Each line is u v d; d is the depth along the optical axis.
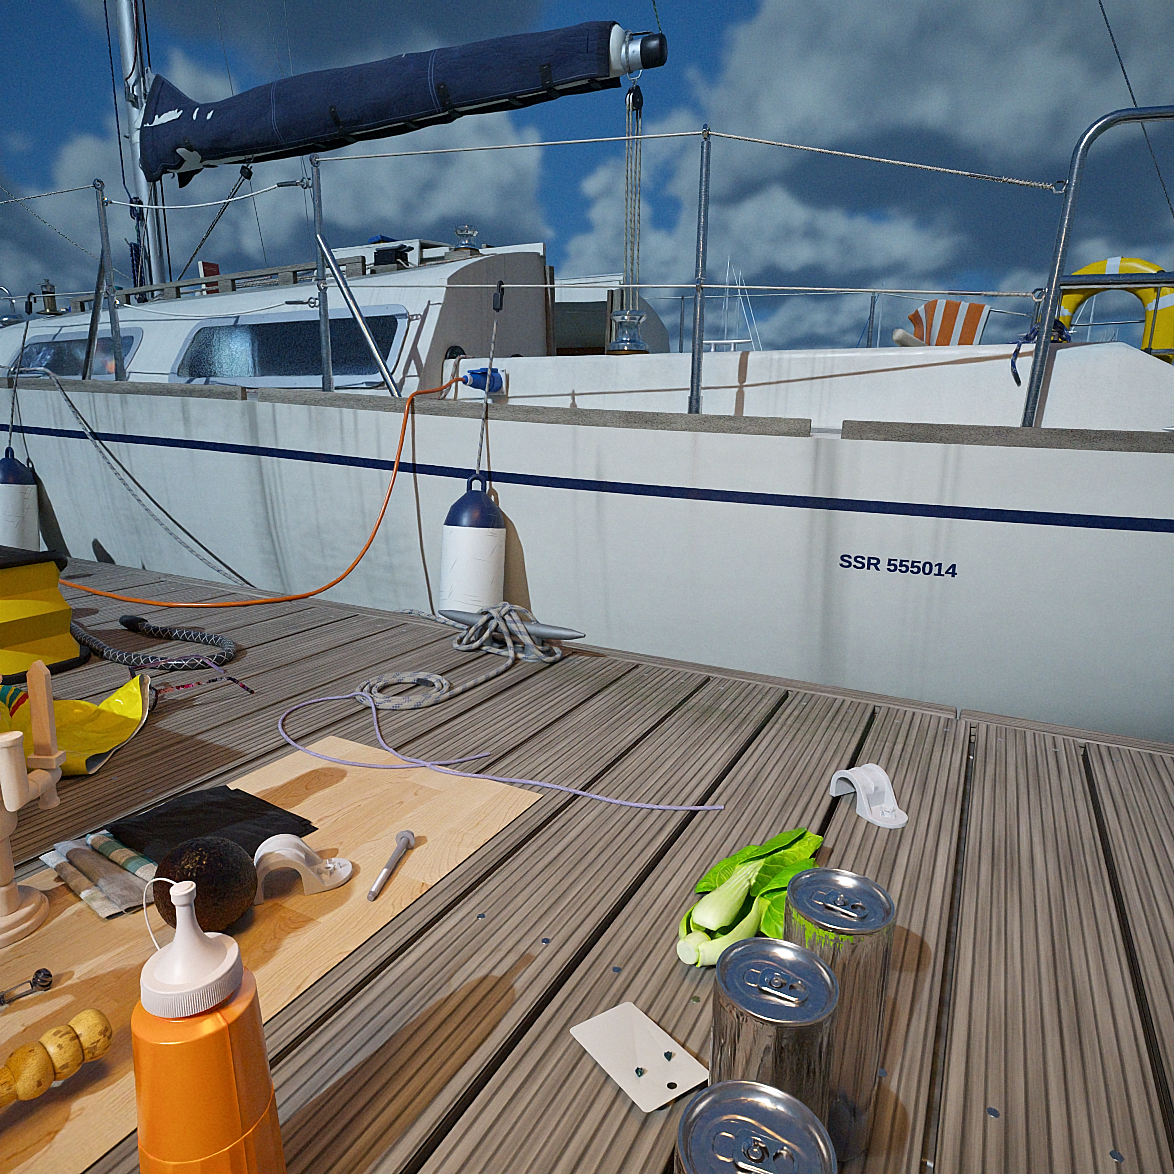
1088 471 1.442
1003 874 0.699
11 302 5.662
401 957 0.585
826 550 1.620
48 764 0.611
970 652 1.607
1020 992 0.556
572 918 0.632
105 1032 0.463
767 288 1.616
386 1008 0.535
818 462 1.581
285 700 1.108
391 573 2.046
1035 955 0.595
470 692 1.137
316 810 0.793
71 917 0.623
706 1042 0.509
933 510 1.534
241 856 0.596
